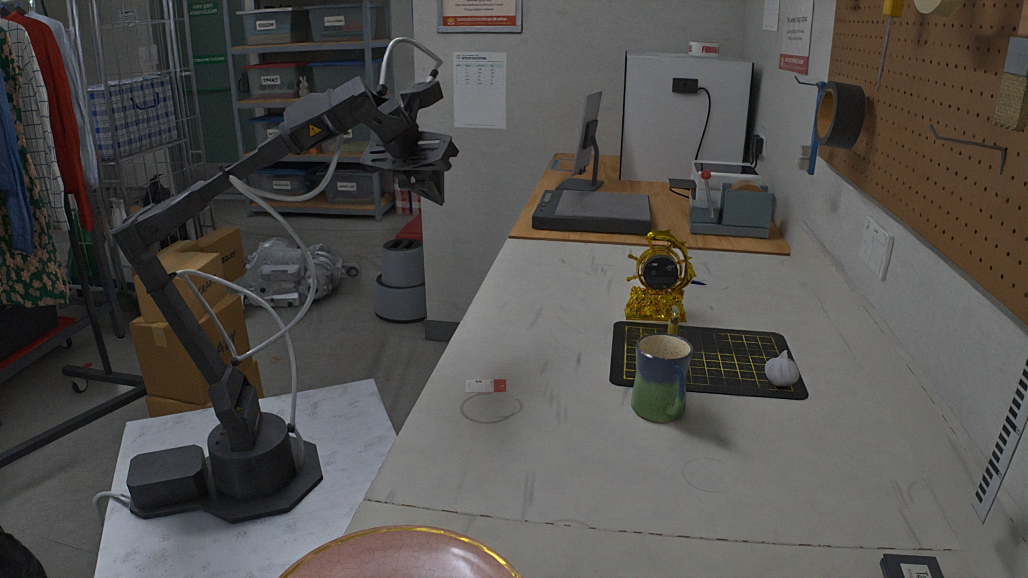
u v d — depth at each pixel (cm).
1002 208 59.6
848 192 114.5
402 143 84.6
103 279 288.0
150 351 202.5
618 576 61.8
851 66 107.6
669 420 86.1
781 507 70.2
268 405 116.8
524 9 239.0
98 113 285.1
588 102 186.6
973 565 58.9
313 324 317.6
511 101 254.1
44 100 173.6
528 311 119.2
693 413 88.3
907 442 79.2
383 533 64.5
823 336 109.4
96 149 285.0
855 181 105.3
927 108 77.7
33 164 183.5
